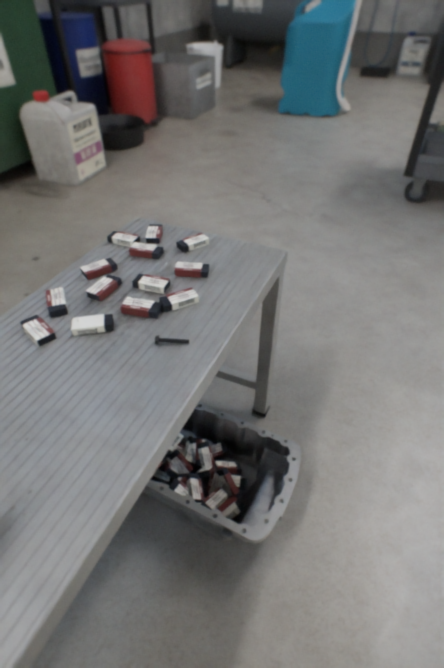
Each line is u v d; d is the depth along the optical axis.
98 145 2.149
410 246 1.644
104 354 0.545
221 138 2.653
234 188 2.069
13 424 0.462
